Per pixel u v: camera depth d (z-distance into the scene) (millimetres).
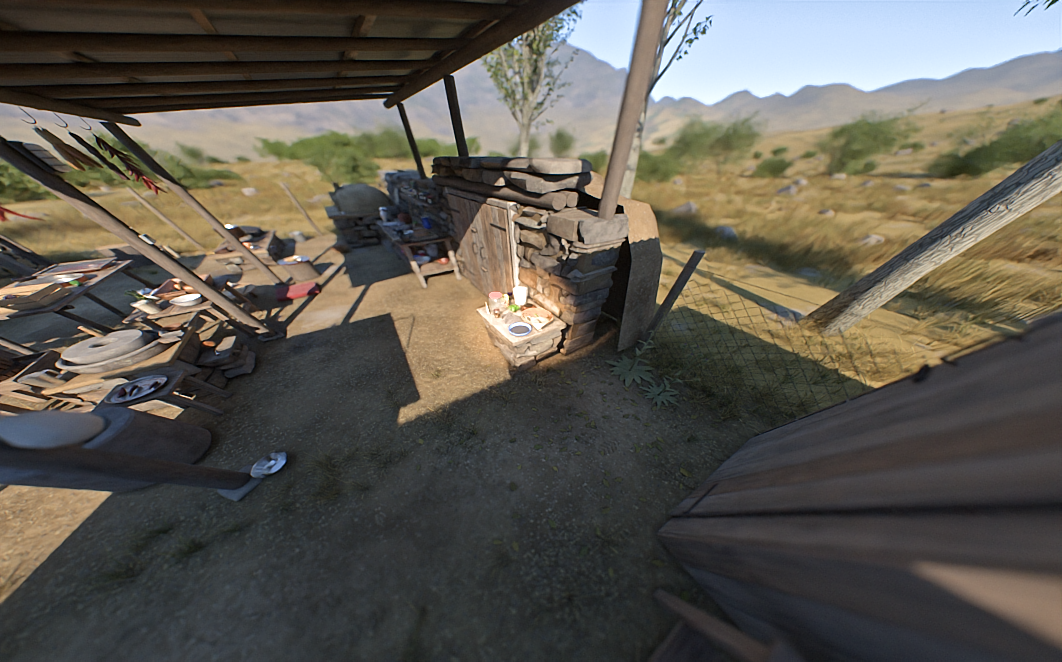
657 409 1894
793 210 7795
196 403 1732
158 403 1883
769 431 1527
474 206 2293
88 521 1332
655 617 1048
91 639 1007
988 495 395
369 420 1827
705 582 1060
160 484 1479
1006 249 4653
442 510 1365
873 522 512
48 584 1137
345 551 1227
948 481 462
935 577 382
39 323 2899
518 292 2099
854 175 21908
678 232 5574
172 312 2169
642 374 2158
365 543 1251
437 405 1933
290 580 1144
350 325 2837
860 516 546
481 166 2028
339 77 2253
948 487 451
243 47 1318
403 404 1942
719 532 867
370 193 4812
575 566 1179
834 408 1175
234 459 1598
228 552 1225
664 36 2705
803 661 770
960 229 1767
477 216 2349
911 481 515
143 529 1302
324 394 2026
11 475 1102
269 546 1244
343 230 4818
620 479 1489
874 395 1019
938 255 1895
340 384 2113
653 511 1357
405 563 1190
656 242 1696
